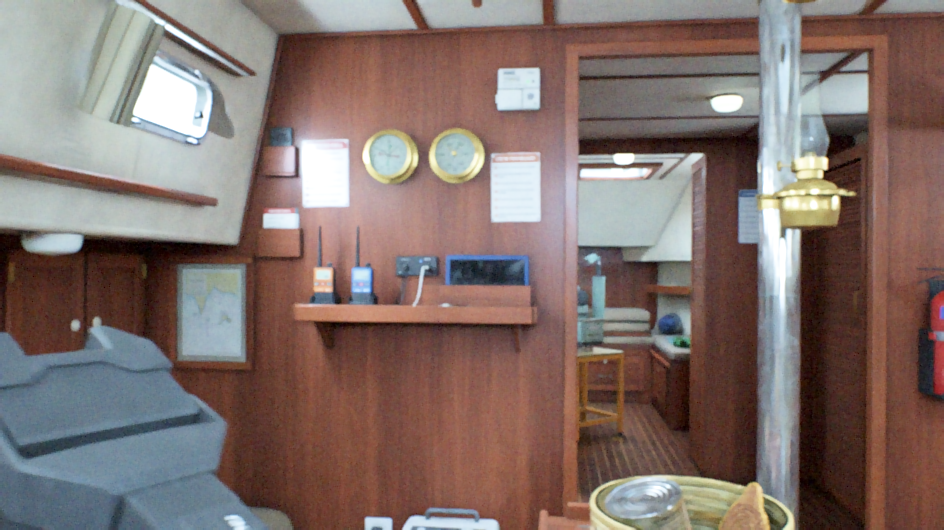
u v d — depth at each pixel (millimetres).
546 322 2107
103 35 1337
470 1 1920
